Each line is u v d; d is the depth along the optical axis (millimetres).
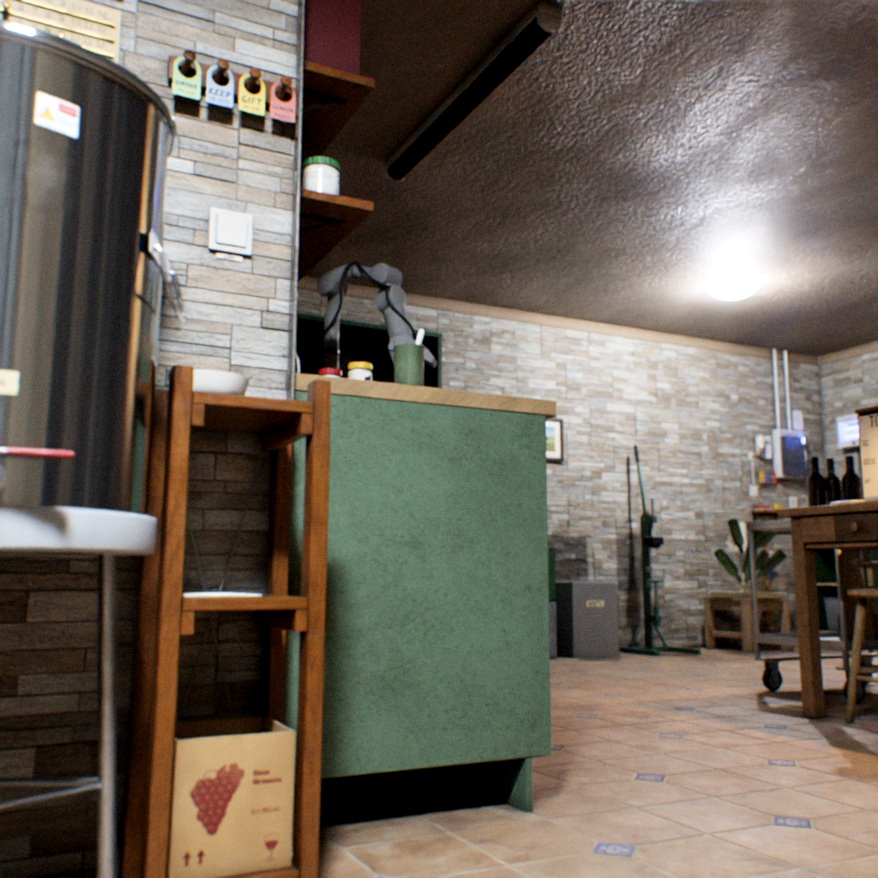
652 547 6096
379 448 1891
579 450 6269
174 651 1353
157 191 1366
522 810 1944
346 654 1796
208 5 1810
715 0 2898
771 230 4788
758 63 3248
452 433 1975
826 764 2456
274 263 1794
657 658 5599
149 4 1758
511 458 2035
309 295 5518
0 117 1170
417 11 2948
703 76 3327
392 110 3563
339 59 2052
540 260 5231
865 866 1597
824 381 7419
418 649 1867
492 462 2011
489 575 1967
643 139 3796
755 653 4052
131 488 1262
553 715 3271
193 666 1620
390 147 3866
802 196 4366
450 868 1559
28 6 1633
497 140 3802
